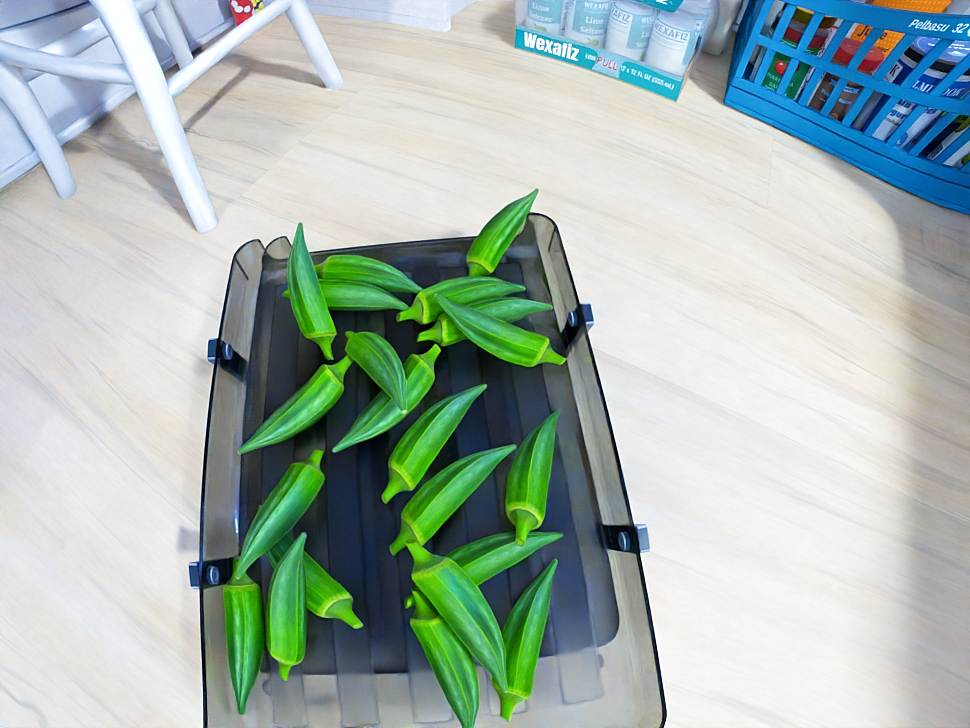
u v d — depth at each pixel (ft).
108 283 1.569
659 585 1.143
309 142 1.937
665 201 1.806
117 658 0.978
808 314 1.571
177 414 1.331
